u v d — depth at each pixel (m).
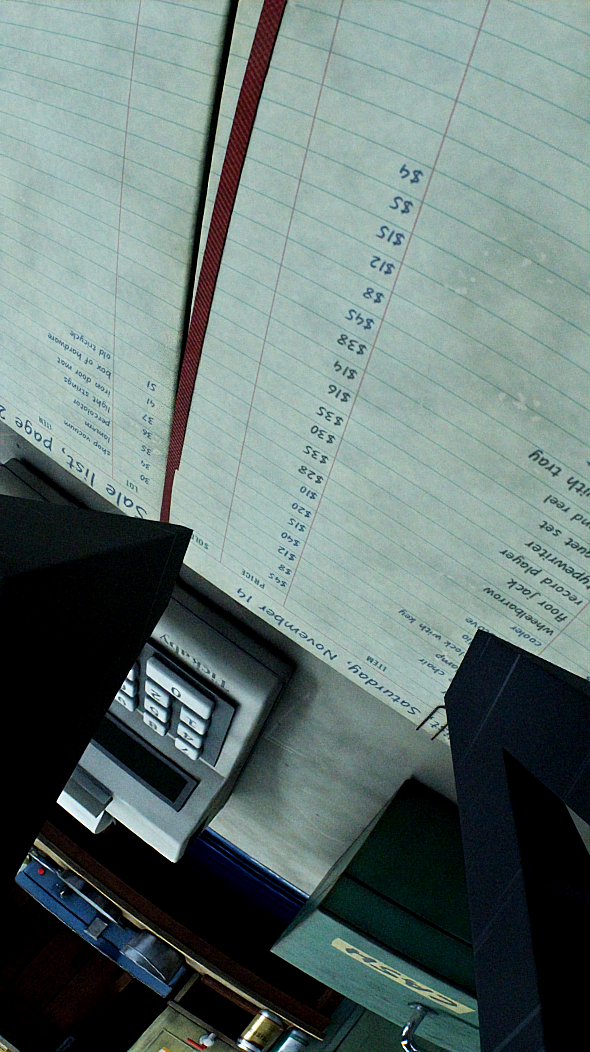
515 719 0.073
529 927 0.056
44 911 2.093
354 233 0.179
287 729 0.427
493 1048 0.051
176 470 0.294
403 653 0.282
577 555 0.202
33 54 0.196
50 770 0.056
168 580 0.082
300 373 0.222
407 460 0.219
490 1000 0.055
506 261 0.159
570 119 0.127
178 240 0.218
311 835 0.535
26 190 0.243
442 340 0.185
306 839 0.549
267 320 0.215
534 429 0.185
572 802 0.058
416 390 0.200
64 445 0.343
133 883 2.176
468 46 0.128
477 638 0.088
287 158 0.174
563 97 0.125
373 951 0.328
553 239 0.149
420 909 0.329
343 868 0.359
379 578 0.262
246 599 0.326
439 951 0.315
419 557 0.243
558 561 0.207
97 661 0.065
